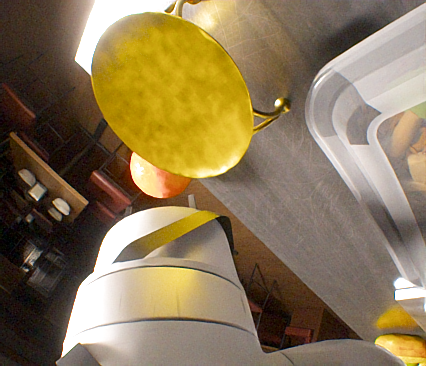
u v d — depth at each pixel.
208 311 0.069
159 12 0.085
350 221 0.223
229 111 0.115
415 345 0.335
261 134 0.195
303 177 0.209
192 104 0.125
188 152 0.151
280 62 0.144
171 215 0.121
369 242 0.232
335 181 0.197
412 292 0.252
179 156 0.157
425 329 0.298
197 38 0.091
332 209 0.222
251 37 0.139
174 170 0.165
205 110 0.124
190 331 0.061
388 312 0.332
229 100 0.110
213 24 0.141
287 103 0.155
